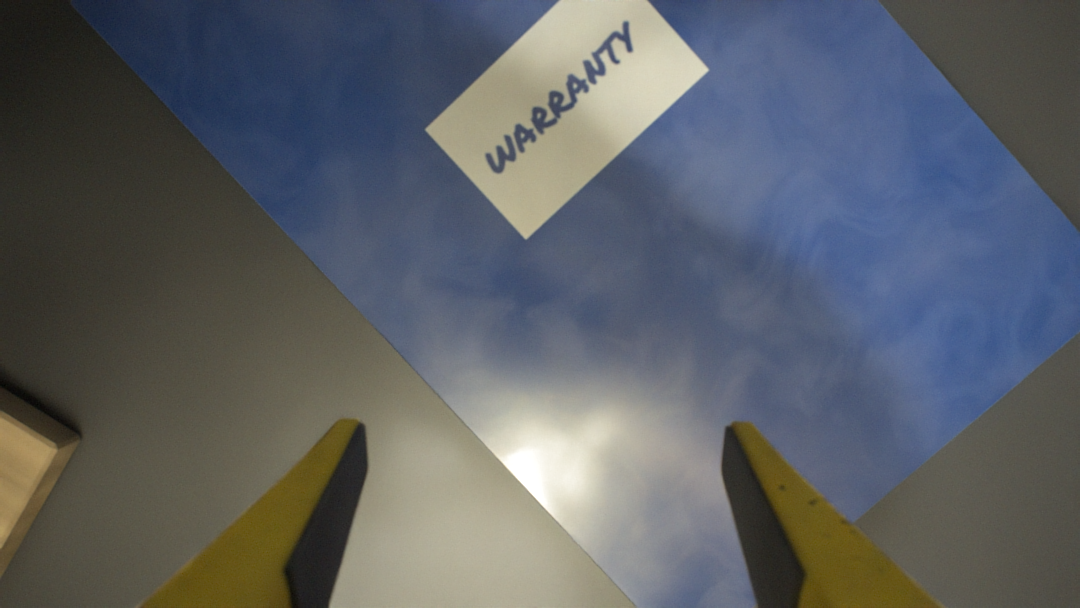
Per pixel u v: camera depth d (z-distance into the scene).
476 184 0.296
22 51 0.308
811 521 0.116
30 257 0.315
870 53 0.287
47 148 0.311
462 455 0.317
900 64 0.287
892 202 0.292
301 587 0.110
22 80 0.309
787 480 0.127
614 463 0.305
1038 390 0.308
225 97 0.296
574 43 0.290
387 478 0.319
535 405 0.303
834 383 0.299
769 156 0.292
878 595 0.100
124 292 0.315
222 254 0.313
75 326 0.317
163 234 0.313
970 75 0.298
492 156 0.295
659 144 0.293
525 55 0.291
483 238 0.298
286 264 0.312
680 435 0.303
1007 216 0.291
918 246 0.293
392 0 0.291
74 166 0.311
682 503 0.305
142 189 0.311
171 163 0.310
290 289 0.313
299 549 0.110
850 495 0.303
